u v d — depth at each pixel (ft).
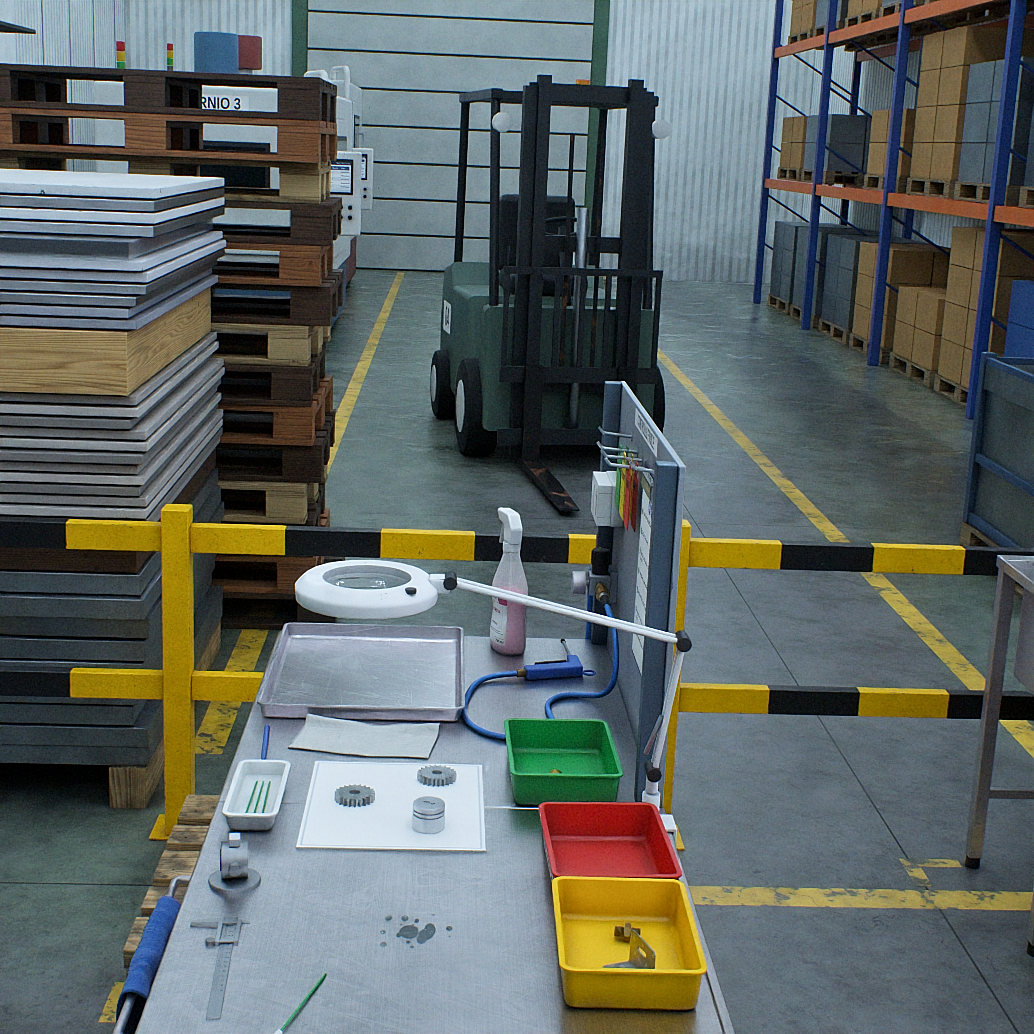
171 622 12.971
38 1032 10.482
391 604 6.714
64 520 12.846
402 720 8.499
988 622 20.799
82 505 13.421
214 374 17.121
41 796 14.164
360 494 26.702
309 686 8.963
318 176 18.027
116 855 13.078
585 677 9.335
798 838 13.963
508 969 5.994
